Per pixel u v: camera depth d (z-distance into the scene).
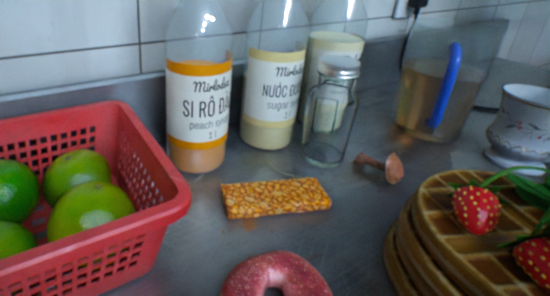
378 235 0.343
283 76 0.433
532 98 0.467
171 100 0.396
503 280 0.219
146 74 0.445
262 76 0.438
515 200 0.292
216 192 0.396
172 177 0.280
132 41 0.432
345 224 0.355
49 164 0.384
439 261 0.245
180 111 0.392
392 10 0.678
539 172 0.441
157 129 0.479
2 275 0.195
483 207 0.246
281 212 0.361
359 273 0.302
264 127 0.463
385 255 0.308
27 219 0.344
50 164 0.384
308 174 0.433
